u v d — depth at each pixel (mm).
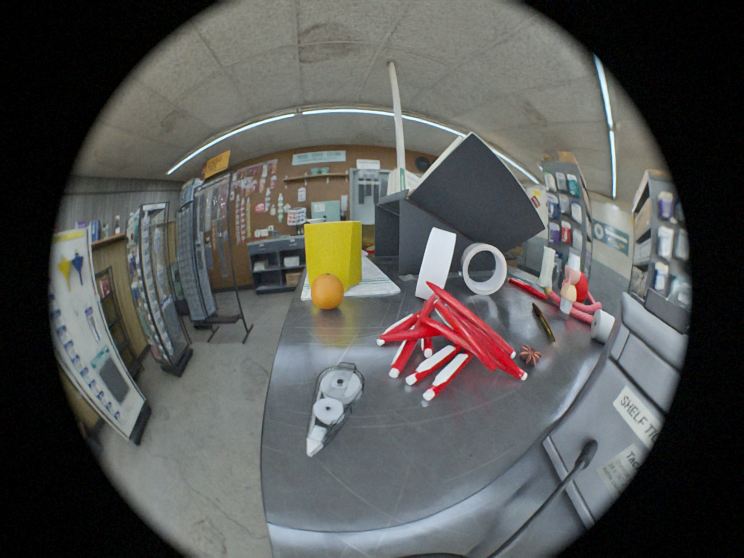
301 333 219
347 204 3225
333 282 259
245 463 486
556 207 936
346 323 244
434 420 107
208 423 632
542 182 2193
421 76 674
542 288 352
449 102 1055
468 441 82
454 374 141
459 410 111
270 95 756
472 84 543
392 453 85
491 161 222
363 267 490
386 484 60
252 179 2586
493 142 1701
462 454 72
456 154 239
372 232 661
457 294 328
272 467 61
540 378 110
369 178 3049
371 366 170
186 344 1202
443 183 308
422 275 250
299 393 133
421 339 193
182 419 474
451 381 143
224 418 763
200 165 1496
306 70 523
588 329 134
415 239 403
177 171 1058
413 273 429
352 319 253
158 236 686
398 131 816
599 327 86
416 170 3233
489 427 87
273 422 99
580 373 75
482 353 118
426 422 107
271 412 108
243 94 506
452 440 87
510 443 63
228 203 1350
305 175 2848
